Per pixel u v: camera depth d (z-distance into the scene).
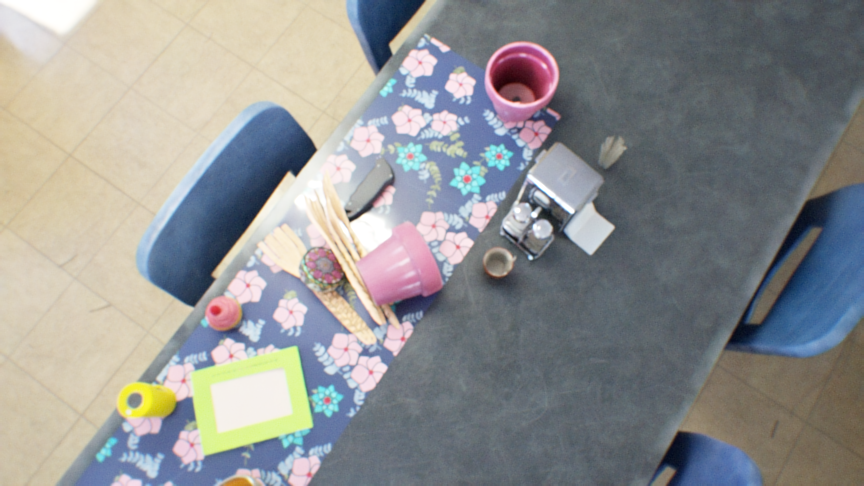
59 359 1.972
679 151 1.367
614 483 1.191
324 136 2.172
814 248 1.432
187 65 2.239
